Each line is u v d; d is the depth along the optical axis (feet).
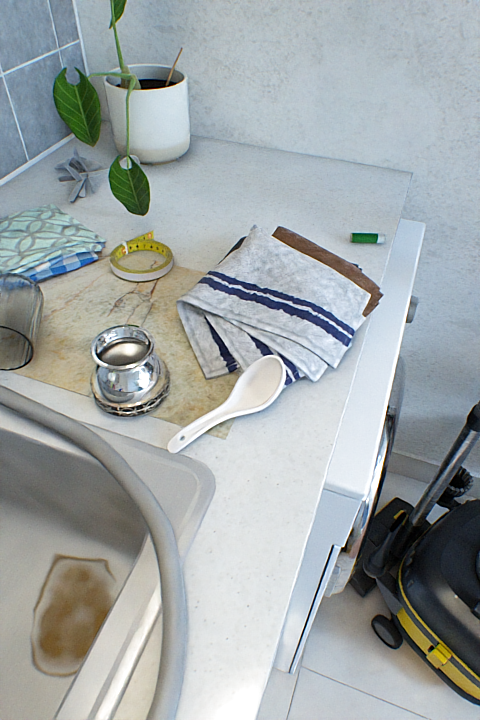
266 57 2.816
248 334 1.814
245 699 1.120
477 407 2.821
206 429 1.571
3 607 1.764
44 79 2.867
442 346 3.755
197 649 1.187
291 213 2.600
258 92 2.961
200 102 3.123
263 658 1.177
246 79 2.934
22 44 2.656
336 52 2.680
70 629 1.715
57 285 2.139
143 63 3.080
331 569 2.250
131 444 1.575
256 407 1.625
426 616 3.271
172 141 2.852
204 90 3.064
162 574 1.248
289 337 1.757
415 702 3.647
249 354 1.781
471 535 3.434
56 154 3.032
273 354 1.766
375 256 2.341
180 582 1.240
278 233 2.140
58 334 1.928
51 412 1.588
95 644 1.186
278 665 3.652
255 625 1.226
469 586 3.196
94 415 1.664
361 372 2.142
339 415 1.683
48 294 2.095
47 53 2.843
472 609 3.082
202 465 1.528
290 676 3.746
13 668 1.635
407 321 2.845
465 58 2.502
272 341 1.772
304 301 1.790
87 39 3.099
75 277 2.180
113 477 1.465
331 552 2.131
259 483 1.498
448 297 3.455
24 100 2.768
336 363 1.789
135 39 2.998
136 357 1.794
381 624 3.784
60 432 1.569
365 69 2.687
